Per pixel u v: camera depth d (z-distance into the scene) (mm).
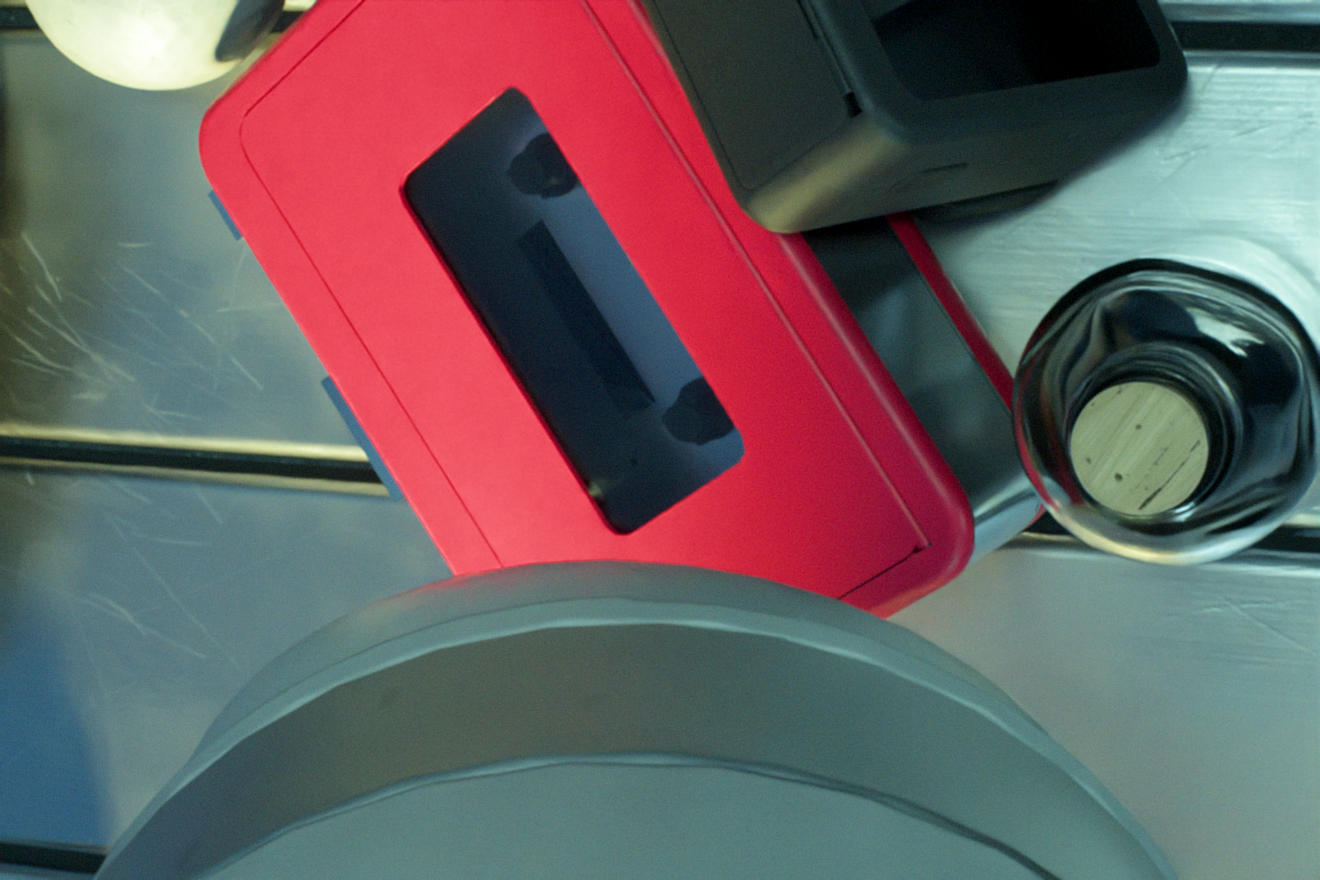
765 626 151
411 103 374
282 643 444
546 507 383
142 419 446
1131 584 398
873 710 143
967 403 355
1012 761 146
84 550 453
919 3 331
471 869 120
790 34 323
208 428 443
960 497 345
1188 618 396
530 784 128
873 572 354
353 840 127
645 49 348
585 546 382
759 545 363
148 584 450
